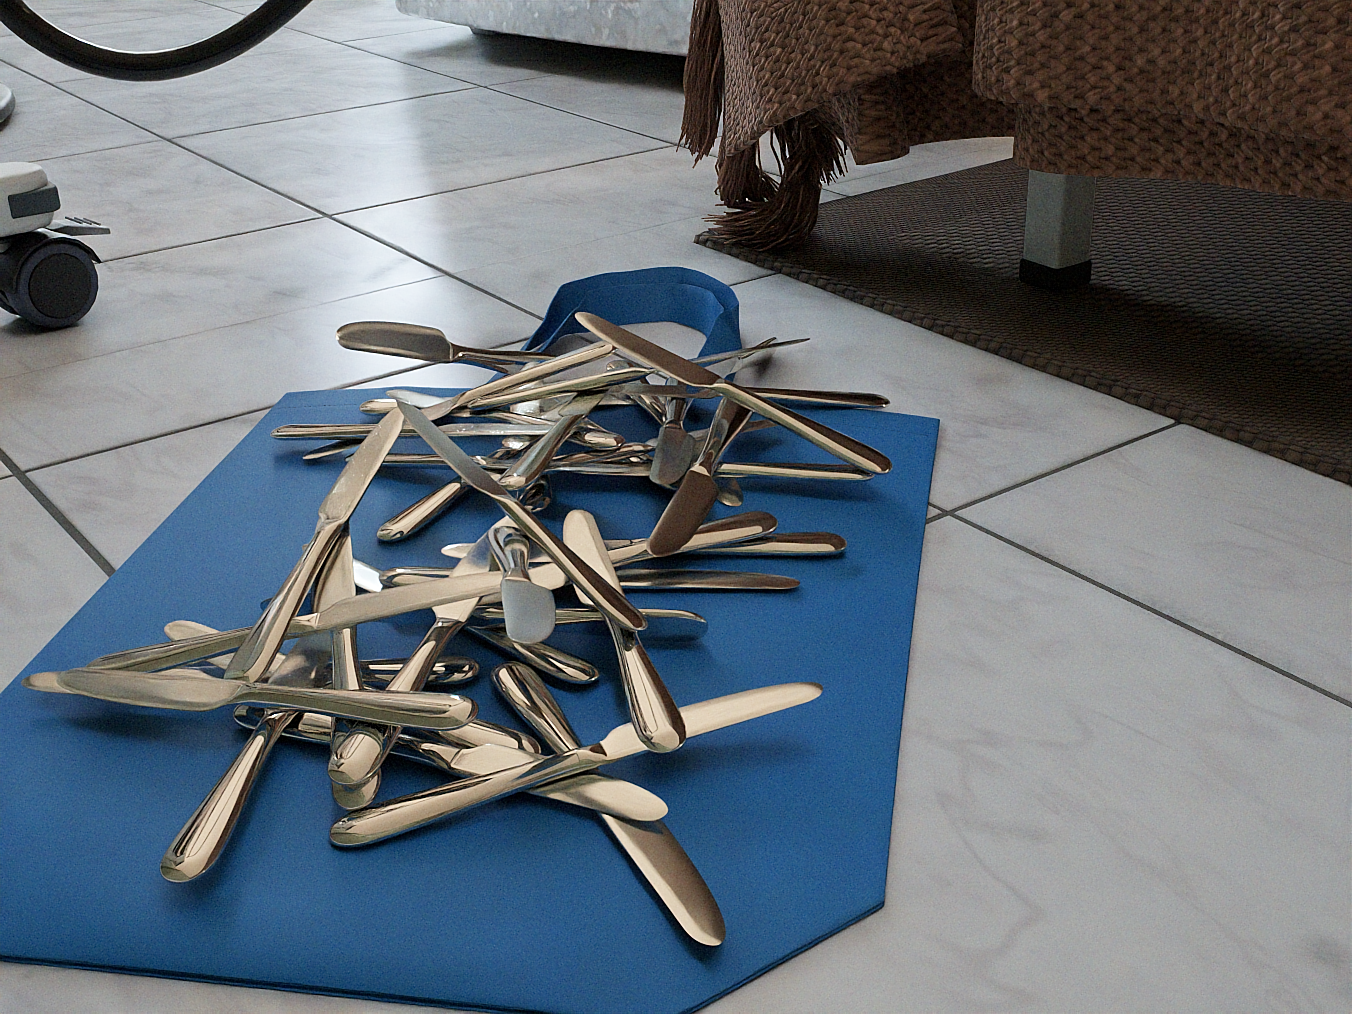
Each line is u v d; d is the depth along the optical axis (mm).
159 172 1385
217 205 1287
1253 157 788
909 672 645
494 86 1663
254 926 506
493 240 1183
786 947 499
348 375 950
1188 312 987
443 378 942
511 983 484
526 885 518
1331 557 720
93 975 502
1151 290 1024
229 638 616
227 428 884
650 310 1017
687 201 1262
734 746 588
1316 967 491
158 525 780
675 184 1307
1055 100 839
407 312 1047
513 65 1758
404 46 1874
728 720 566
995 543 740
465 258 1146
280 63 1802
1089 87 827
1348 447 808
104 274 1135
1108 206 1192
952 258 1096
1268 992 482
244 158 1421
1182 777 578
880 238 1141
